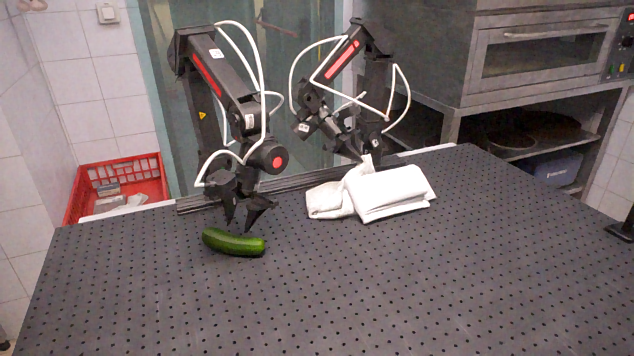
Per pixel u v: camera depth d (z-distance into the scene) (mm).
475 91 1495
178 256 869
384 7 1839
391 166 1200
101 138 1940
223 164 971
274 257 854
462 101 1492
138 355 642
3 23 1385
